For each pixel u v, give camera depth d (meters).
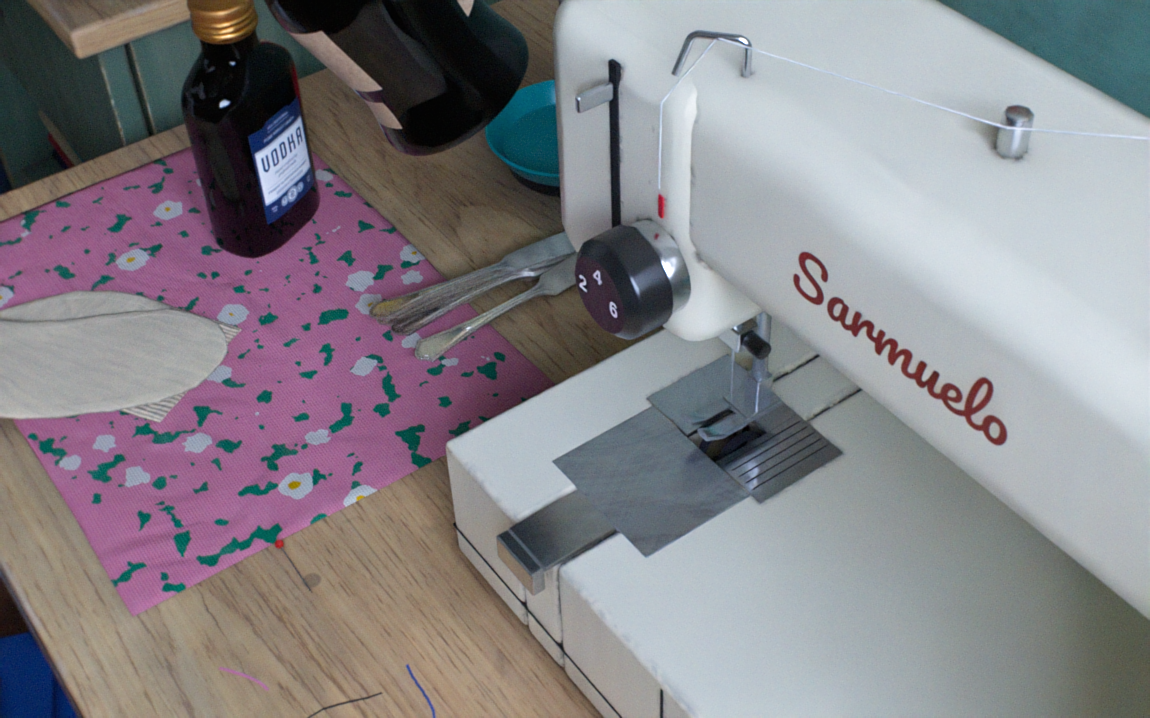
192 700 0.593
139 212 0.823
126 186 0.841
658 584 0.534
